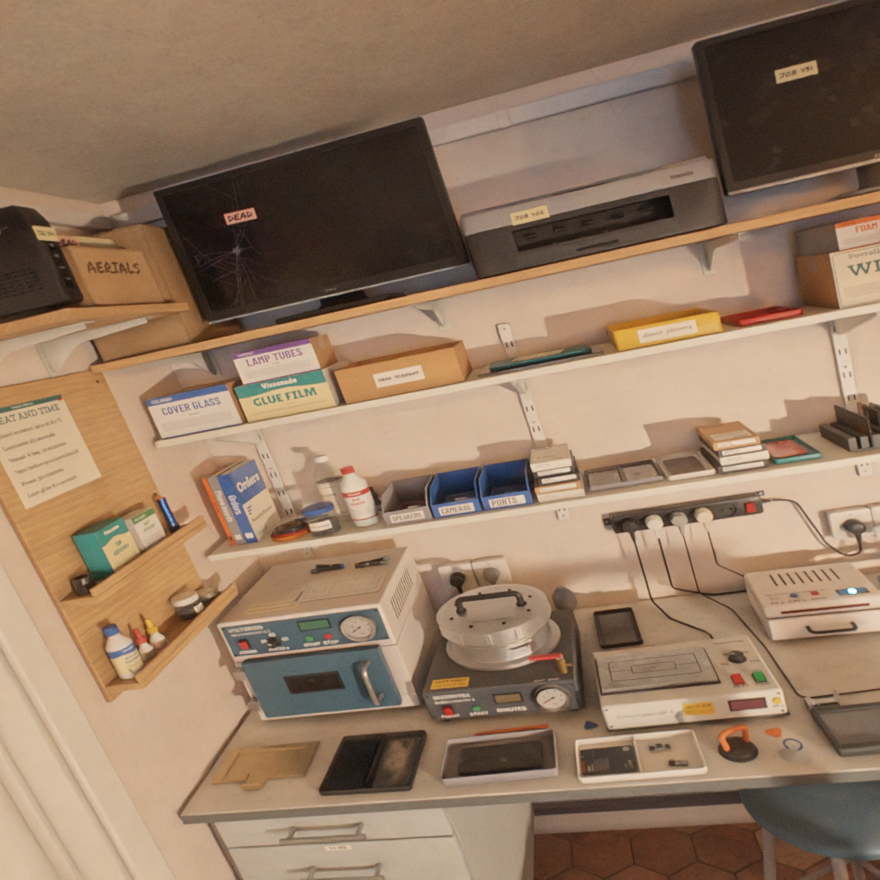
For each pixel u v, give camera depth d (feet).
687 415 5.272
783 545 5.473
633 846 6.288
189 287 4.826
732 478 4.549
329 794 4.156
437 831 4.117
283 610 4.885
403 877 4.269
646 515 5.426
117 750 4.029
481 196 5.009
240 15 2.860
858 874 5.151
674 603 5.579
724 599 5.471
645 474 4.935
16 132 3.597
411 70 3.946
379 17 3.164
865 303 4.162
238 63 3.334
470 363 5.394
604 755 3.971
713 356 5.112
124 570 4.095
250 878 4.464
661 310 5.067
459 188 5.014
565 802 6.359
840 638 4.631
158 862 4.011
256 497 5.583
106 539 4.112
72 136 3.829
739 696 3.983
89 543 4.059
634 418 5.338
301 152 4.327
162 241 4.651
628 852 6.234
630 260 4.994
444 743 4.430
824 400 5.093
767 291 4.923
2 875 3.534
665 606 5.562
